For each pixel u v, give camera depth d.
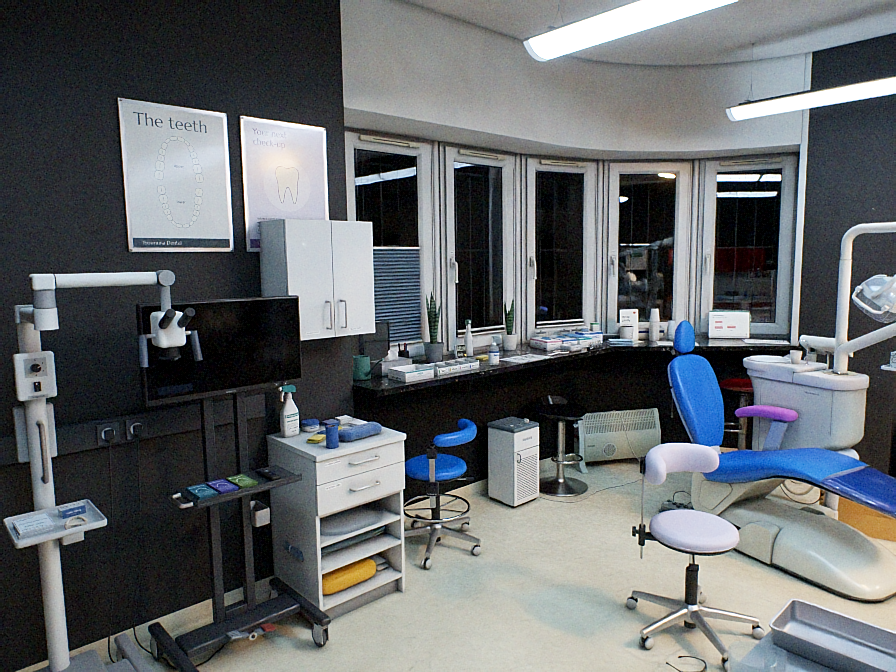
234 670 2.637
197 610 2.974
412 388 3.465
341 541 3.107
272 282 2.974
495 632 2.878
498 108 4.071
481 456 4.556
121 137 2.593
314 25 3.152
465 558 3.595
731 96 4.744
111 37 2.552
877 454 4.413
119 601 2.737
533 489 4.401
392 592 3.236
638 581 3.312
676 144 4.839
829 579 3.167
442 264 4.398
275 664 2.672
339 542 3.096
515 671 2.604
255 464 3.118
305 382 3.272
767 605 3.067
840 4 3.645
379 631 2.899
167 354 2.169
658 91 4.788
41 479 2.208
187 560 2.925
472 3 3.553
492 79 4.015
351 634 2.879
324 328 3.013
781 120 4.638
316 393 3.321
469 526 4.025
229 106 2.896
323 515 2.874
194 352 2.238
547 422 5.020
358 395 3.788
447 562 3.551
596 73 4.639
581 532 3.913
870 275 4.349
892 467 4.449
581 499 4.433
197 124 2.793
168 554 2.864
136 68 2.622
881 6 3.683
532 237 4.957
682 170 5.226
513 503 4.287
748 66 4.687
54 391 2.191
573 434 5.172
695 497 3.984
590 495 4.520
